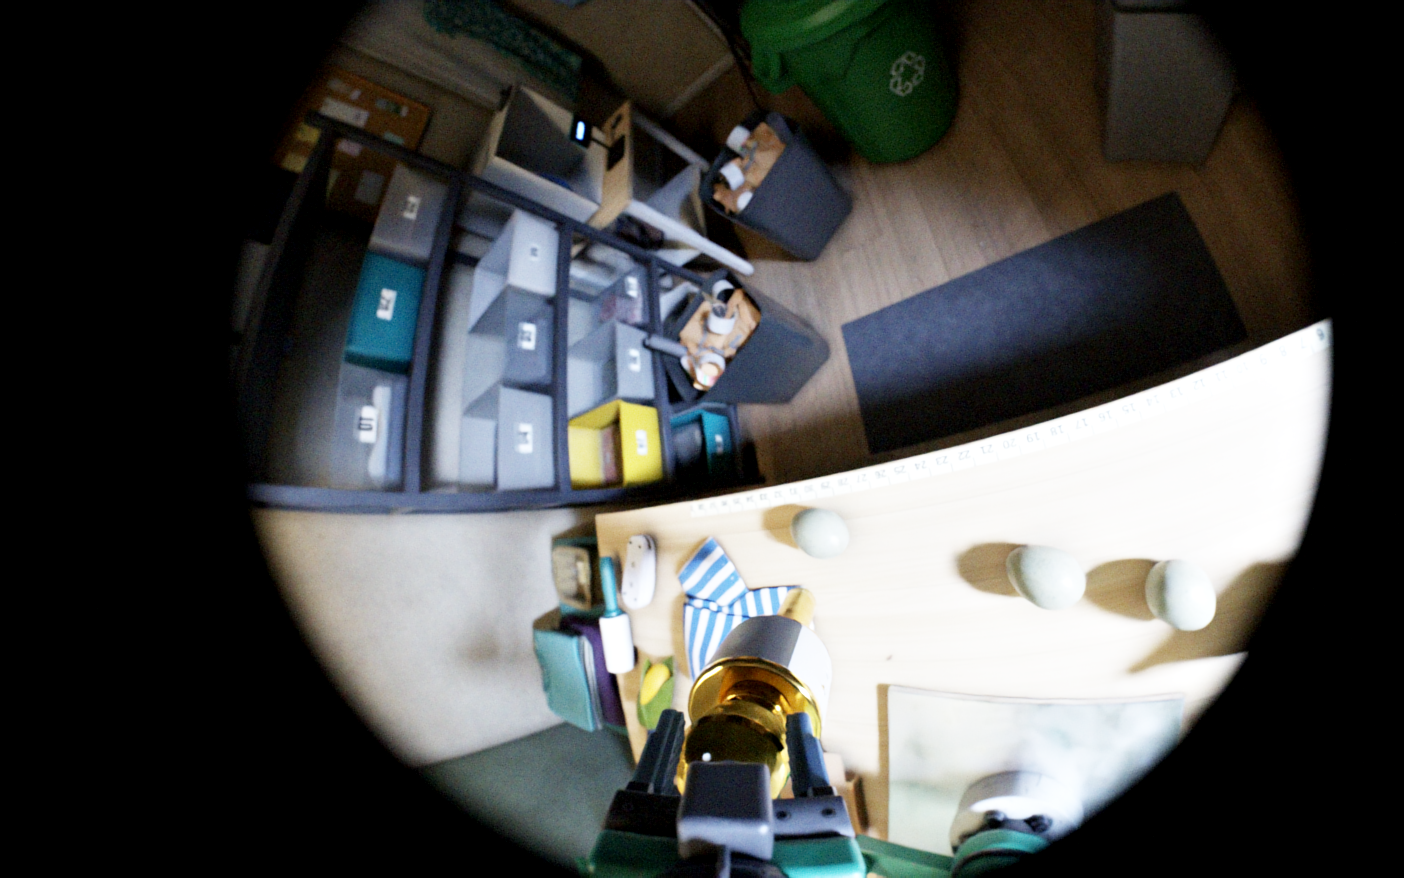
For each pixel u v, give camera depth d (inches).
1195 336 33.66
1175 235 35.86
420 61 42.74
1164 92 27.76
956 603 15.29
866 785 15.11
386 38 38.04
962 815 10.71
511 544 43.64
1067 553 12.44
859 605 17.67
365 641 25.91
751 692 7.44
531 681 38.31
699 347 49.18
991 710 12.88
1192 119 28.89
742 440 67.24
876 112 48.18
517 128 51.91
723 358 50.08
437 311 44.35
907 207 57.13
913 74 43.33
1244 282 30.67
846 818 3.41
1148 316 37.08
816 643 9.25
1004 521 14.94
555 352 41.03
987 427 46.20
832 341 60.68
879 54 39.52
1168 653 10.00
